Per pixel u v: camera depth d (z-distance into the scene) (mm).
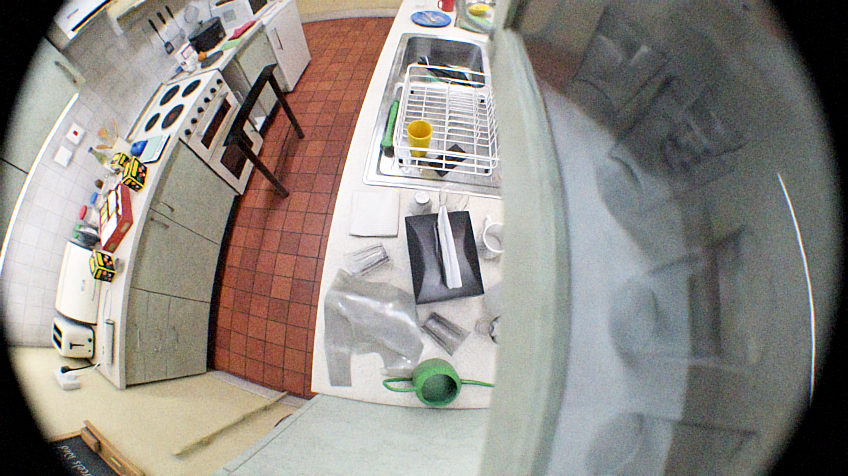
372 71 2161
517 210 151
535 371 100
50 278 352
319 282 1574
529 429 91
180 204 1019
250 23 1137
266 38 1367
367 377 628
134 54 628
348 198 776
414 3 1219
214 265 1382
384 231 731
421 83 939
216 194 1345
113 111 647
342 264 717
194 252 1174
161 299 878
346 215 760
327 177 1792
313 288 1560
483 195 796
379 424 467
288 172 1795
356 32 2414
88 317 484
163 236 904
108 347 487
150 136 864
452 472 285
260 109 1672
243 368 1355
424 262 567
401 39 1045
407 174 813
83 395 269
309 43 2346
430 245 578
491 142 813
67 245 452
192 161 1060
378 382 626
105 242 587
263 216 1683
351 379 624
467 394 624
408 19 1131
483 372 645
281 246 1628
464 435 434
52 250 374
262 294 1522
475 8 1207
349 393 610
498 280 724
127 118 774
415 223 603
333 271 710
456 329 616
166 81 991
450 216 615
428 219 610
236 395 1069
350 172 803
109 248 617
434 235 588
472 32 1112
